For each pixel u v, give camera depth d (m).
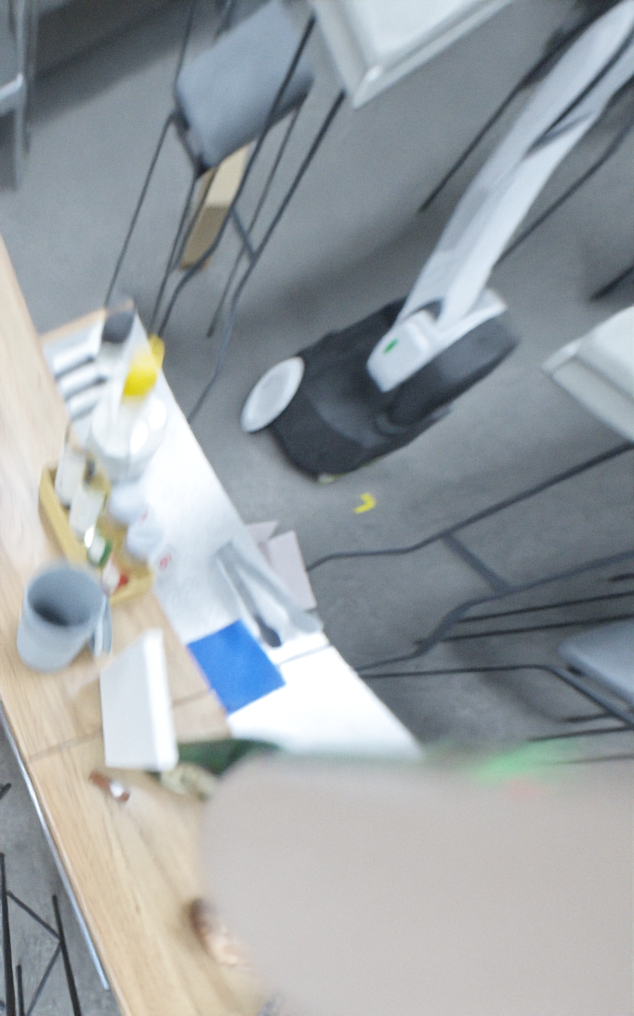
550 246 1.926
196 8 2.301
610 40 1.214
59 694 0.364
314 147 1.274
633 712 1.346
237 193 1.452
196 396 1.844
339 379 1.613
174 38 2.276
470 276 1.410
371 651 1.501
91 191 2.120
